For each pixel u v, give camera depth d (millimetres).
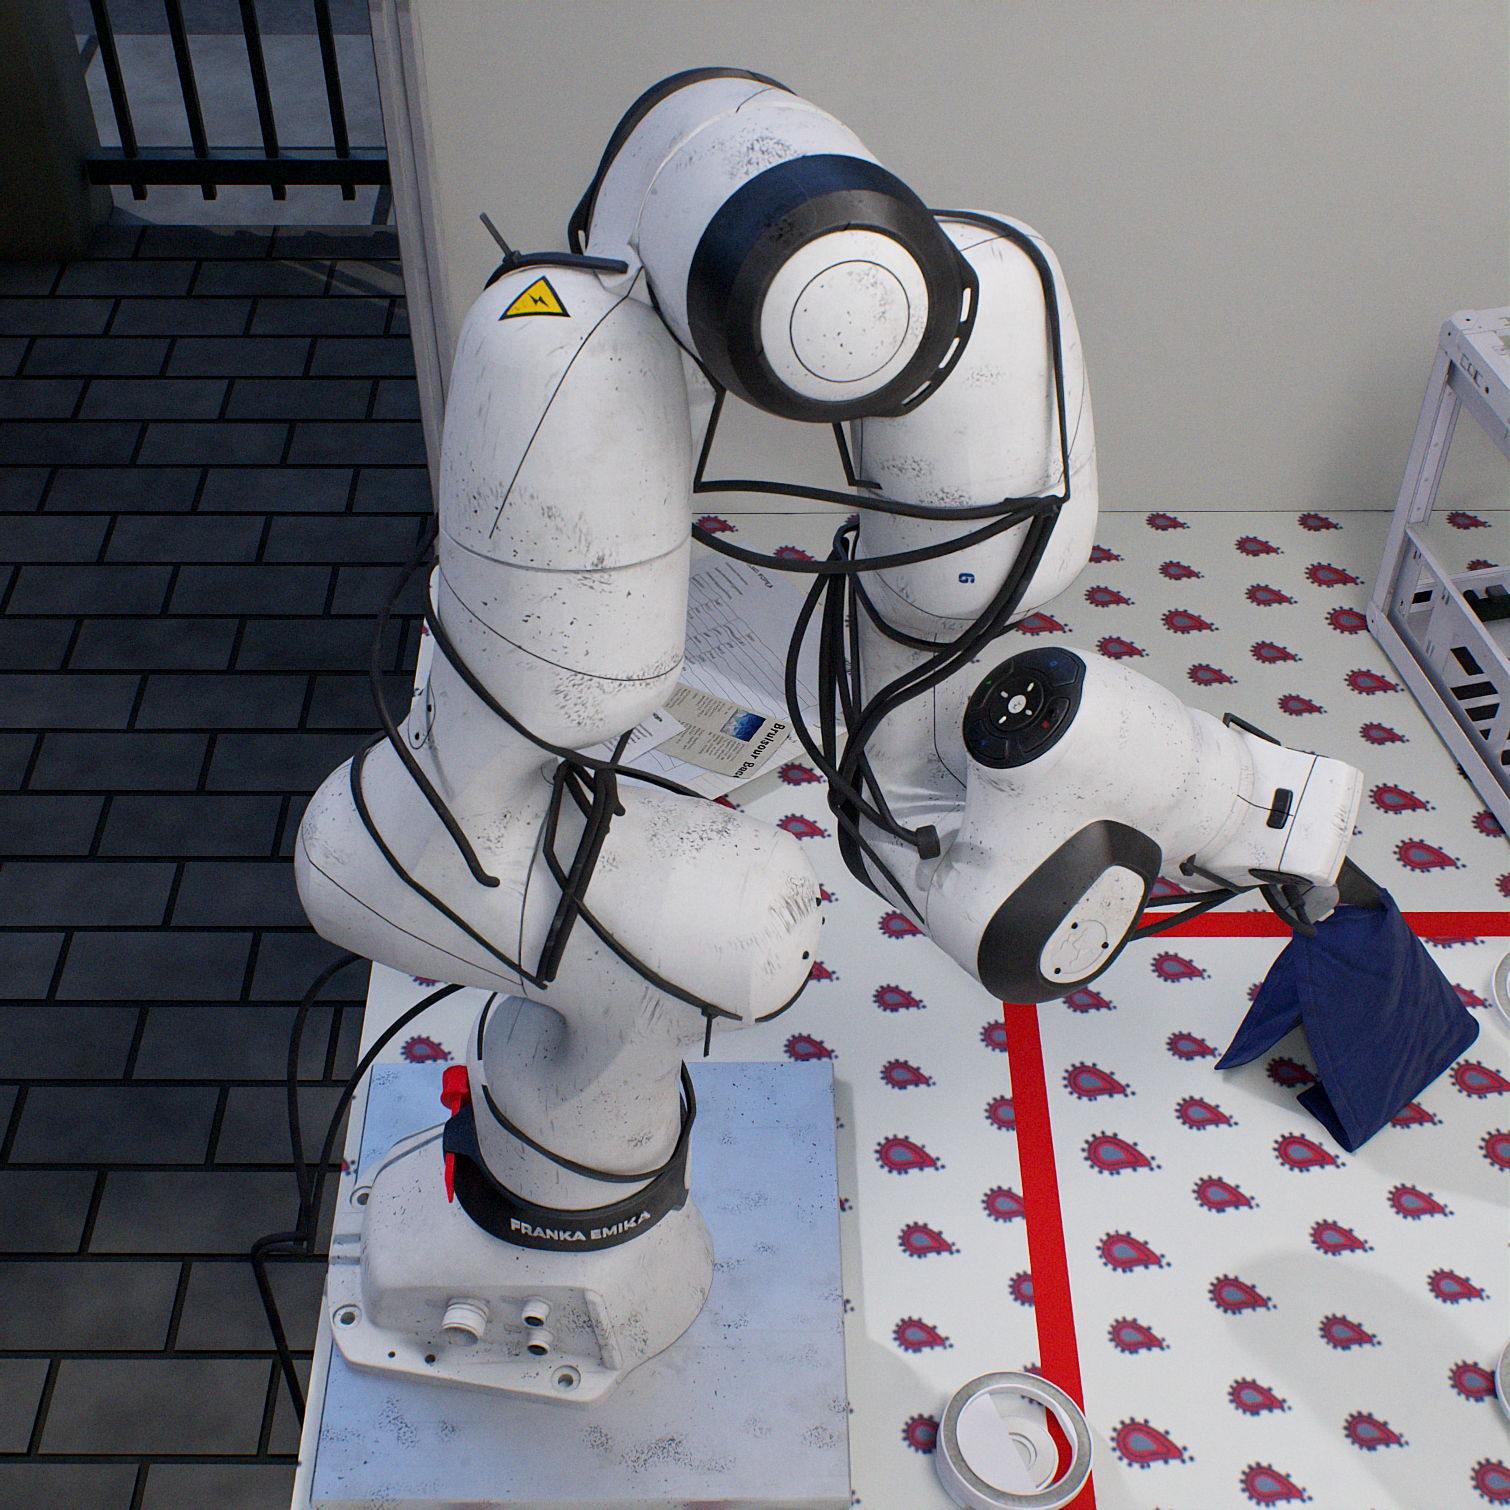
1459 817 1557
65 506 2964
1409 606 1637
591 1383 1217
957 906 1107
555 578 906
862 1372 1248
